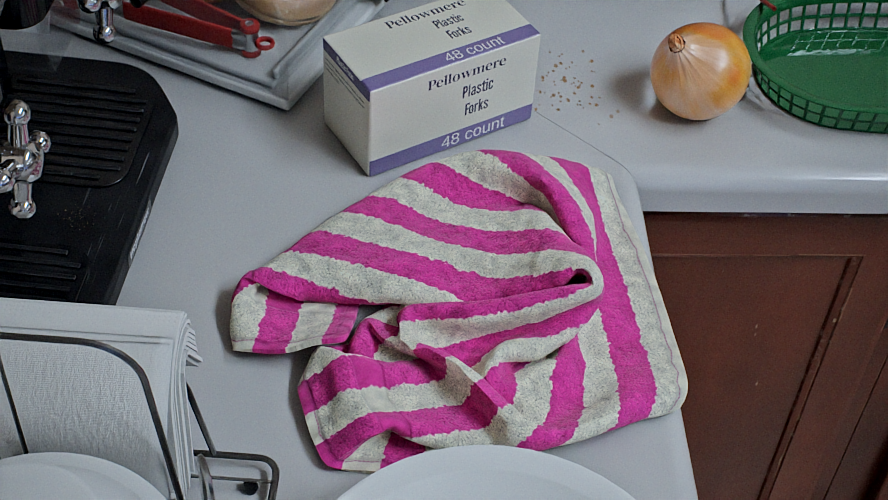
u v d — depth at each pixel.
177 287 0.948
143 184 0.984
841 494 1.461
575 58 1.151
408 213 0.977
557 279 0.888
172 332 0.744
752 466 1.396
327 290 0.923
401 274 0.922
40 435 0.734
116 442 0.734
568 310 0.899
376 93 0.978
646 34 1.180
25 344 0.737
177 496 0.756
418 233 0.961
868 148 1.088
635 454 0.867
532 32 1.031
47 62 1.076
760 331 1.241
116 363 0.735
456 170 1.004
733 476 1.407
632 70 1.144
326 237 0.955
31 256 0.926
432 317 0.895
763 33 1.163
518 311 0.881
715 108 1.064
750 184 1.065
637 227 1.015
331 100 1.045
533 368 0.890
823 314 1.226
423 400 0.869
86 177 0.981
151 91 1.057
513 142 1.072
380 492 0.759
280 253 0.976
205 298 0.942
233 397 0.884
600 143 1.077
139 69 1.076
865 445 1.397
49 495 0.619
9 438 0.735
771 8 1.136
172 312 0.753
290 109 1.087
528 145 1.071
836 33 1.192
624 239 0.997
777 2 1.163
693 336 1.243
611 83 1.130
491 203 0.993
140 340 0.738
